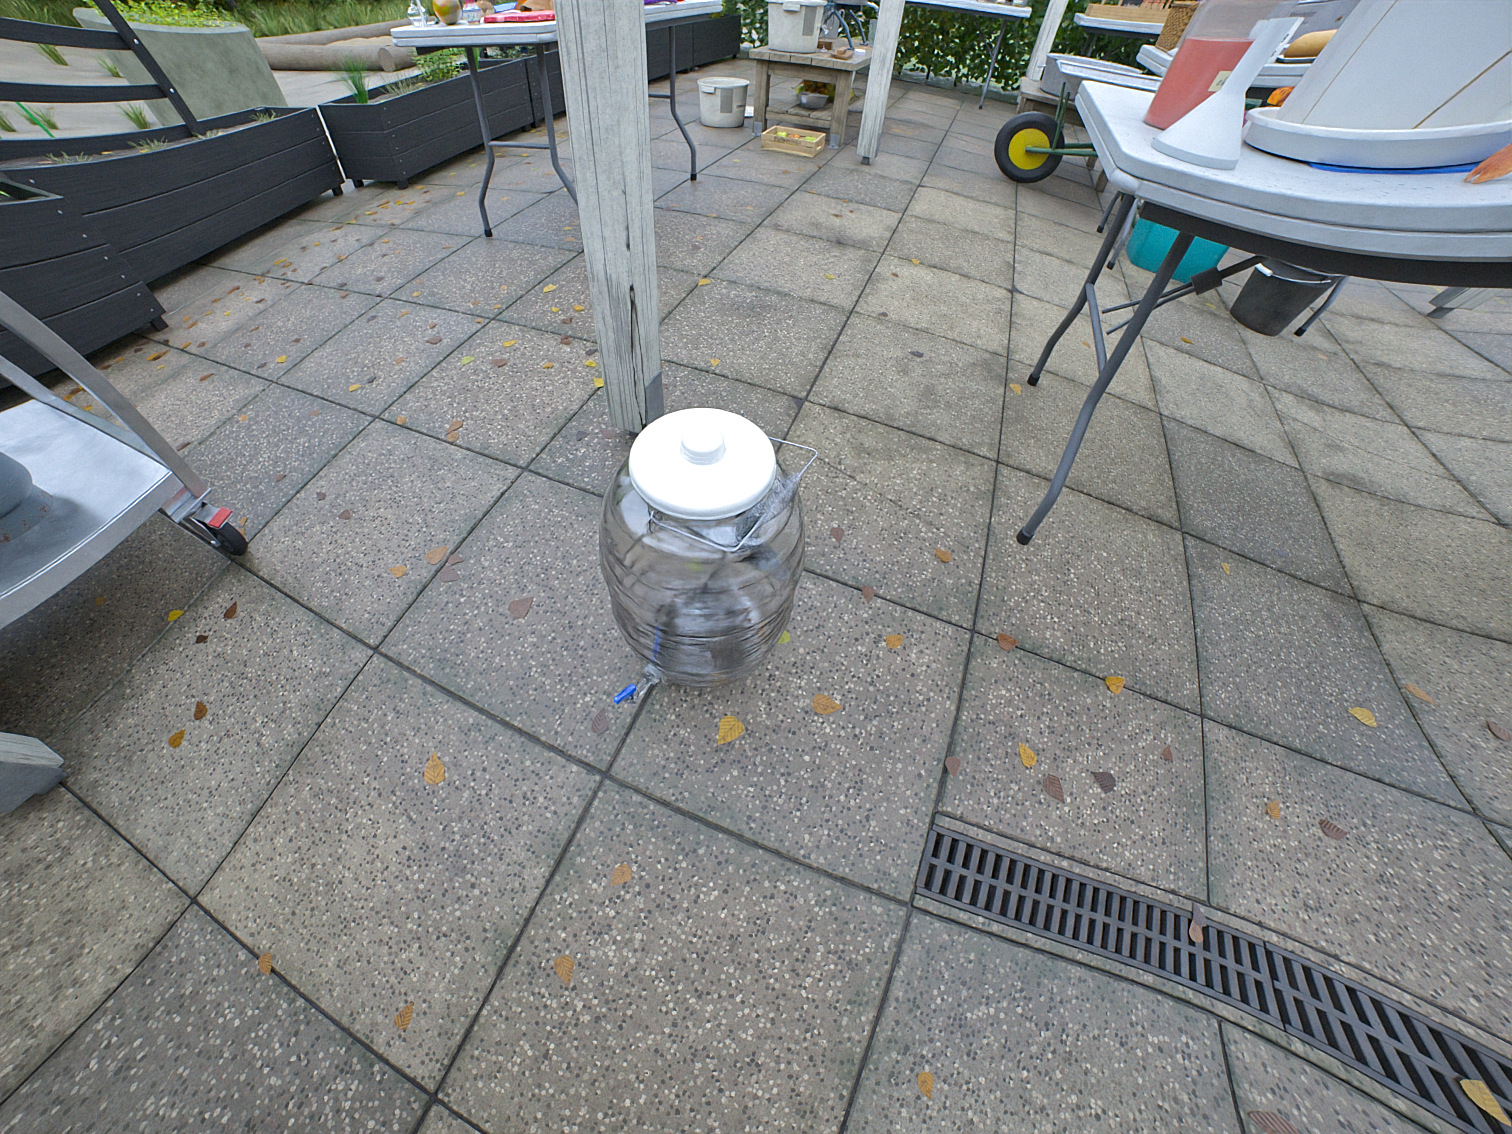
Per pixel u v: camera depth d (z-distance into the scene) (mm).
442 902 708
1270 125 581
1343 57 545
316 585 1018
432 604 1002
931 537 1123
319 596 1003
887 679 936
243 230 2042
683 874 750
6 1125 550
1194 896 706
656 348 1105
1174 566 1094
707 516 591
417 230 2053
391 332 1563
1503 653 971
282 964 635
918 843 777
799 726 886
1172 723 880
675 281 1728
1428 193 482
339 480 1189
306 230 2145
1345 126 546
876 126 2414
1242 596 1048
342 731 849
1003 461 1267
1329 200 481
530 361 1456
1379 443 1420
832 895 735
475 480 1190
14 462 760
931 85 4451
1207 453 1335
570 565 1062
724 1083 591
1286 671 937
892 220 2127
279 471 1207
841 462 1246
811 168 2511
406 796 795
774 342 1523
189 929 649
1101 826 780
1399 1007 630
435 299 1676
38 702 837
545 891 733
